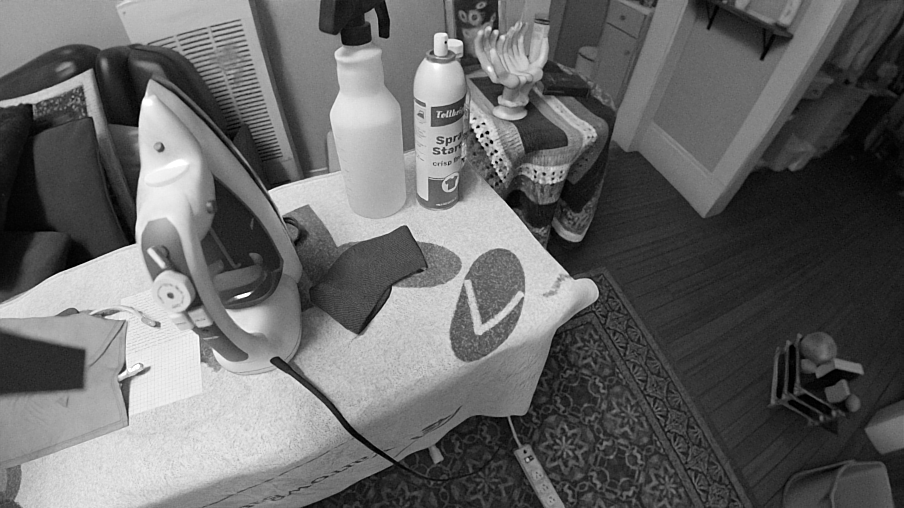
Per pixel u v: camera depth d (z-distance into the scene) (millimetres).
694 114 1759
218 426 311
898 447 902
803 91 1223
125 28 766
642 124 2060
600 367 1289
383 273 439
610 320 1421
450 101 386
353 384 355
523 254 475
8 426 259
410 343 389
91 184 567
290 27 1084
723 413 1167
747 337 1381
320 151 1527
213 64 972
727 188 1684
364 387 352
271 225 345
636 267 1613
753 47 1303
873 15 1286
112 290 402
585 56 2271
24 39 686
